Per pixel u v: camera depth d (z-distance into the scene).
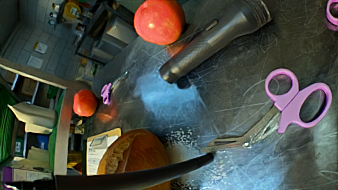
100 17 2.047
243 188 0.088
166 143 0.166
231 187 0.096
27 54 1.760
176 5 0.160
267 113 0.092
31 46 1.835
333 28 0.052
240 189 0.089
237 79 0.126
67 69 2.443
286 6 0.094
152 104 0.206
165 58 0.216
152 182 0.057
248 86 0.115
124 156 0.115
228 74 0.134
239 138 0.104
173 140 0.160
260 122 0.094
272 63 0.102
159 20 0.157
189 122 0.152
